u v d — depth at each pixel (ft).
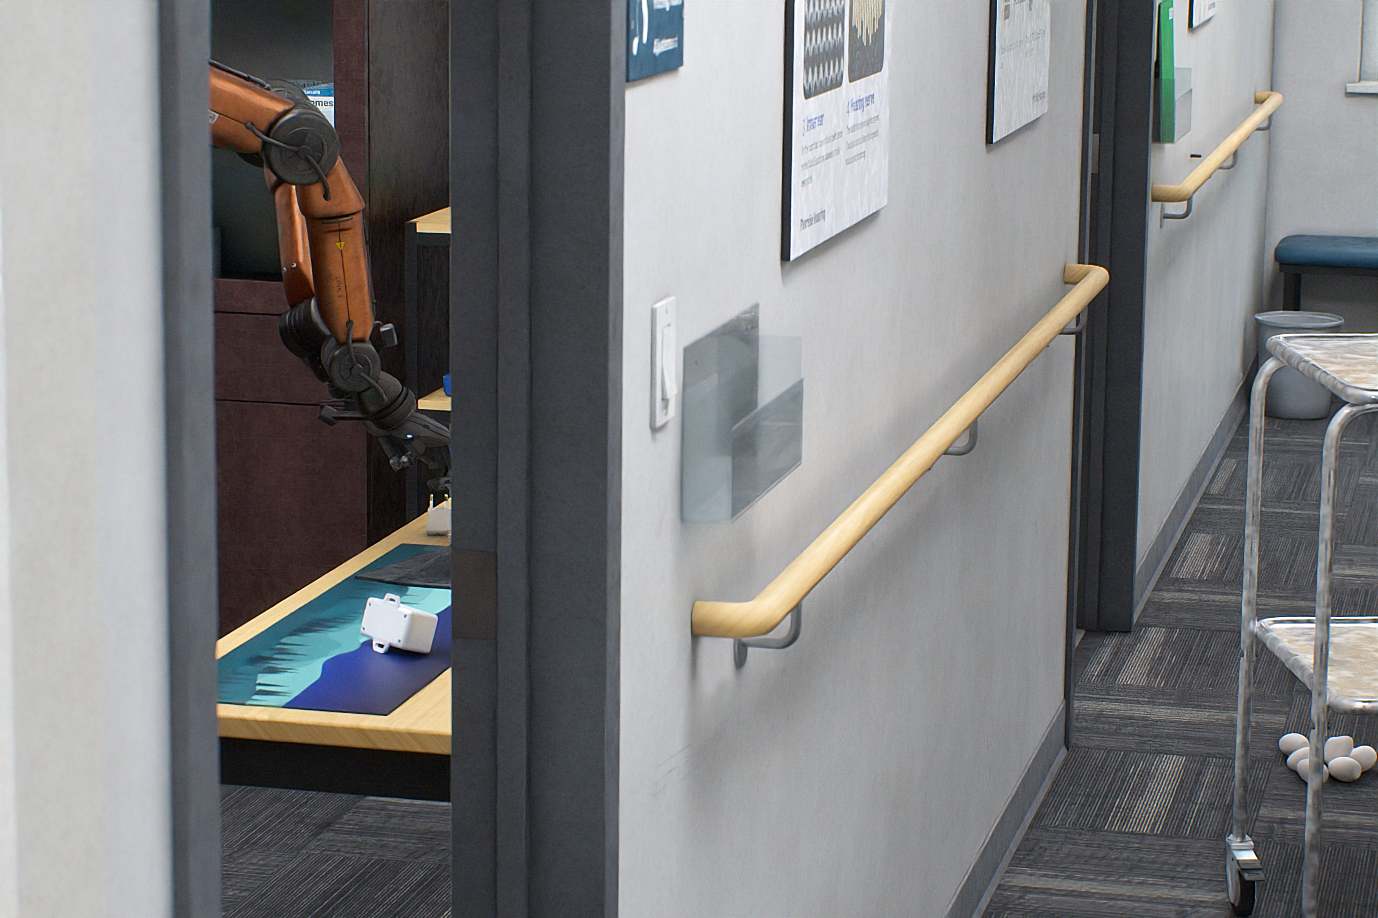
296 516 19.314
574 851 10.159
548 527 10.001
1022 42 17.341
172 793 6.910
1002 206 17.259
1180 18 25.155
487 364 9.957
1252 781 20.196
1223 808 19.641
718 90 11.168
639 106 10.201
